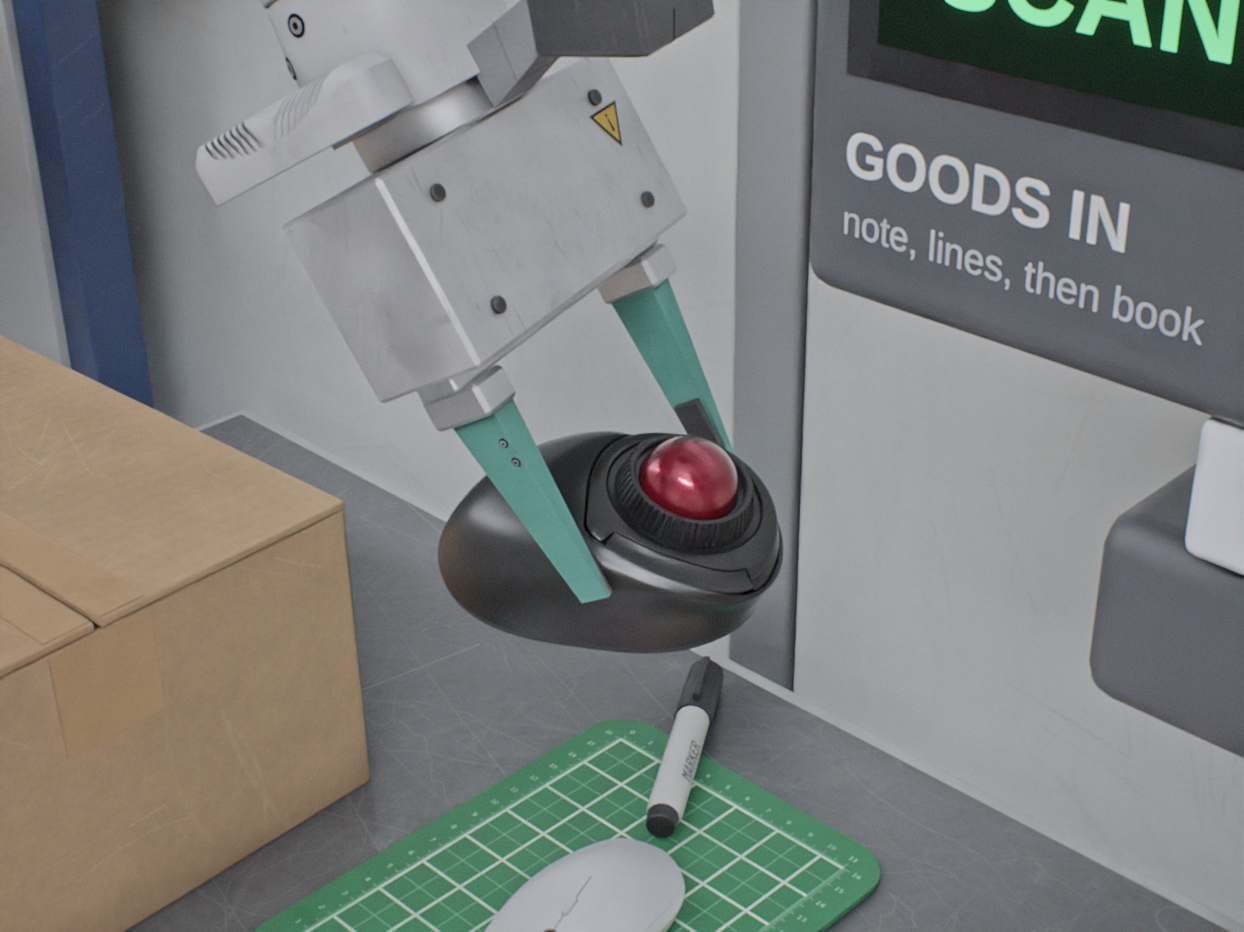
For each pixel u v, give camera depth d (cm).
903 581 90.5
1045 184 34.4
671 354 68.3
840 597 94.0
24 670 71.0
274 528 79.4
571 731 92.0
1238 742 36.5
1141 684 37.8
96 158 119.3
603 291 68.5
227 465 84.6
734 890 80.8
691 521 64.2
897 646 92.3
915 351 84.8
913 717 93.3
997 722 89.2
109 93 129.6
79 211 119.7
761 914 79.4
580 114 64.1
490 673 96.7
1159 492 38.1
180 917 80.2
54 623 72.8
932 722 92.4
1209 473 34.5
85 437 87.4
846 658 95.3
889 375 86.4
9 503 81.7
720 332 93.6
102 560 77.2
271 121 56.8
